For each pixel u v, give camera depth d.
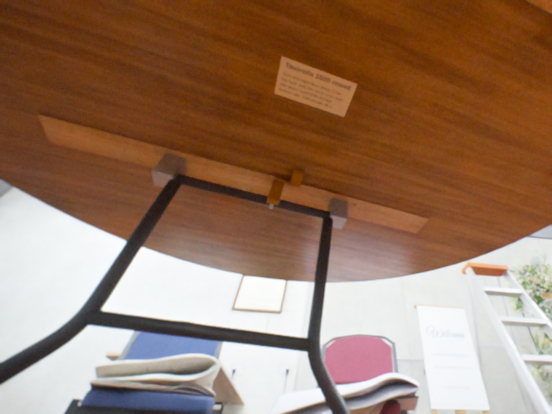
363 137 0.570
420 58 0.462
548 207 0.713
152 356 1.290
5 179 0.662
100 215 0.752
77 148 0.592
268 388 2.784
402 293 3.680
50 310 2.950
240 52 0.458
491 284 3.990
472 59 0.462
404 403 1.105
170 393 1.014
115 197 0.702
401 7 0.412
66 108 0.531
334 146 0.587
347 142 0.579
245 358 2.929
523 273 3.071
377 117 0.538
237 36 0.441
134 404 0.882
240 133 0.567
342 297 3.515
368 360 1.478
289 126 0.554
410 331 3.358
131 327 0.406
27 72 0.484
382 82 0.490
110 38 0.445
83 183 0.669
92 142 0.581
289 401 0.963
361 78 0.486
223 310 3.218
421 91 0.501
